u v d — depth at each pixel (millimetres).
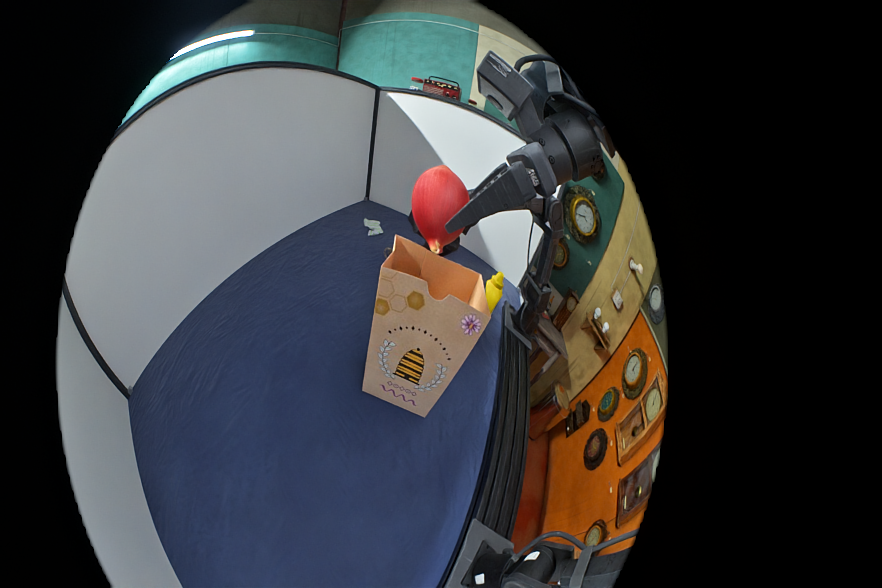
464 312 212
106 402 151
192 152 230
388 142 783
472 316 210
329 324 504
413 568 252
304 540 264
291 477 316
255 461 318
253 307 514
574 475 723
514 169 73
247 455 320
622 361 405
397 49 489
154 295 327
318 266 635
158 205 220
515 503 271
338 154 715
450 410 415
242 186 453
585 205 360
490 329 579
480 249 849
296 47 413
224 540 228
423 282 214
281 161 520
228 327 469
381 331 286
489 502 278
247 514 266
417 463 352
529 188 73
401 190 935
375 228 791
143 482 206
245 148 375
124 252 166
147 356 356
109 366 193
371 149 845
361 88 522
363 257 689
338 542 270
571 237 594
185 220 333
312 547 260
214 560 200
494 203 104
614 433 385
